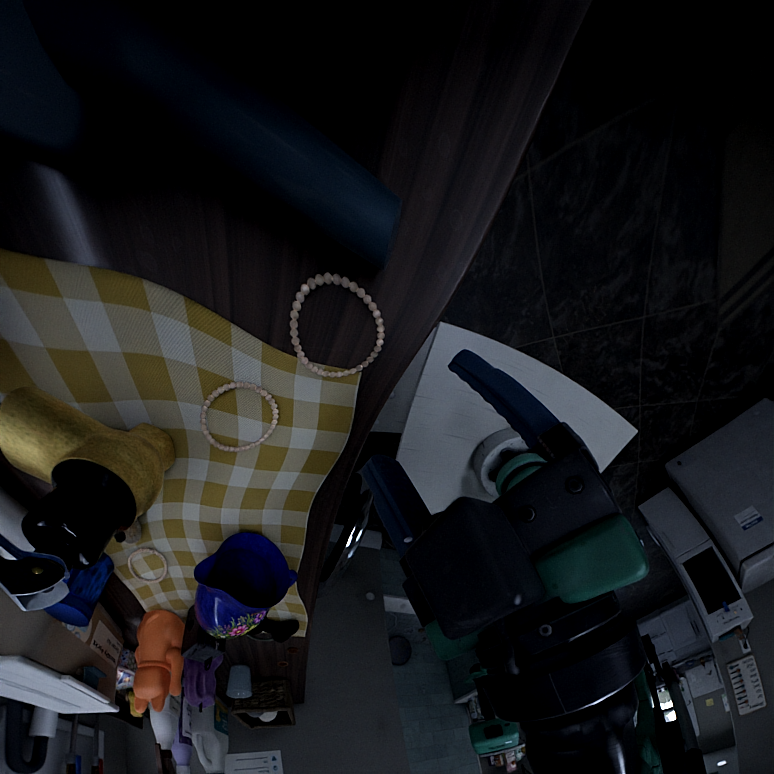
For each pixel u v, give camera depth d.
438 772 1.918
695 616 2.531
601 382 0.418
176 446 0.058
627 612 3.051
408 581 0.090
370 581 1.157
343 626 1.014
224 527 0.167
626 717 0.066
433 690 2.124
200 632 0.223
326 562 0.641
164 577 0.163
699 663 2.900
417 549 0.058
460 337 0.105
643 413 0.510
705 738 2.835
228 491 0.131
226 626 0.198
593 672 0.056
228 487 0.128
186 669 0.314
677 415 0.439
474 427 0.263
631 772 0.069
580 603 0.057
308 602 0.351
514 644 0.064
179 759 0.358
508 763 2.144
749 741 0.928
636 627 0.061
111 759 0.282
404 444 0.278
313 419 0.107
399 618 1.728
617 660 0.056
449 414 0.235
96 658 0.114
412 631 1.954
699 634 2.512
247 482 0.136
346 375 0.076
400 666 2.020
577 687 0.058
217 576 0.214
